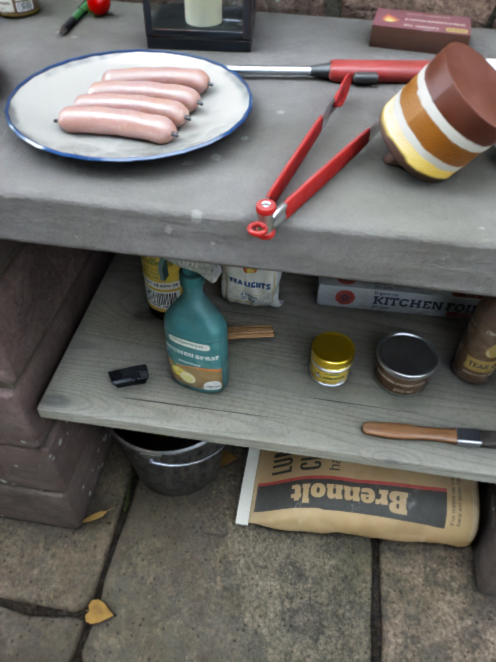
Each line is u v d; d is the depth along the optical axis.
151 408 0.854
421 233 0.452
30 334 0.821
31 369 0.849
